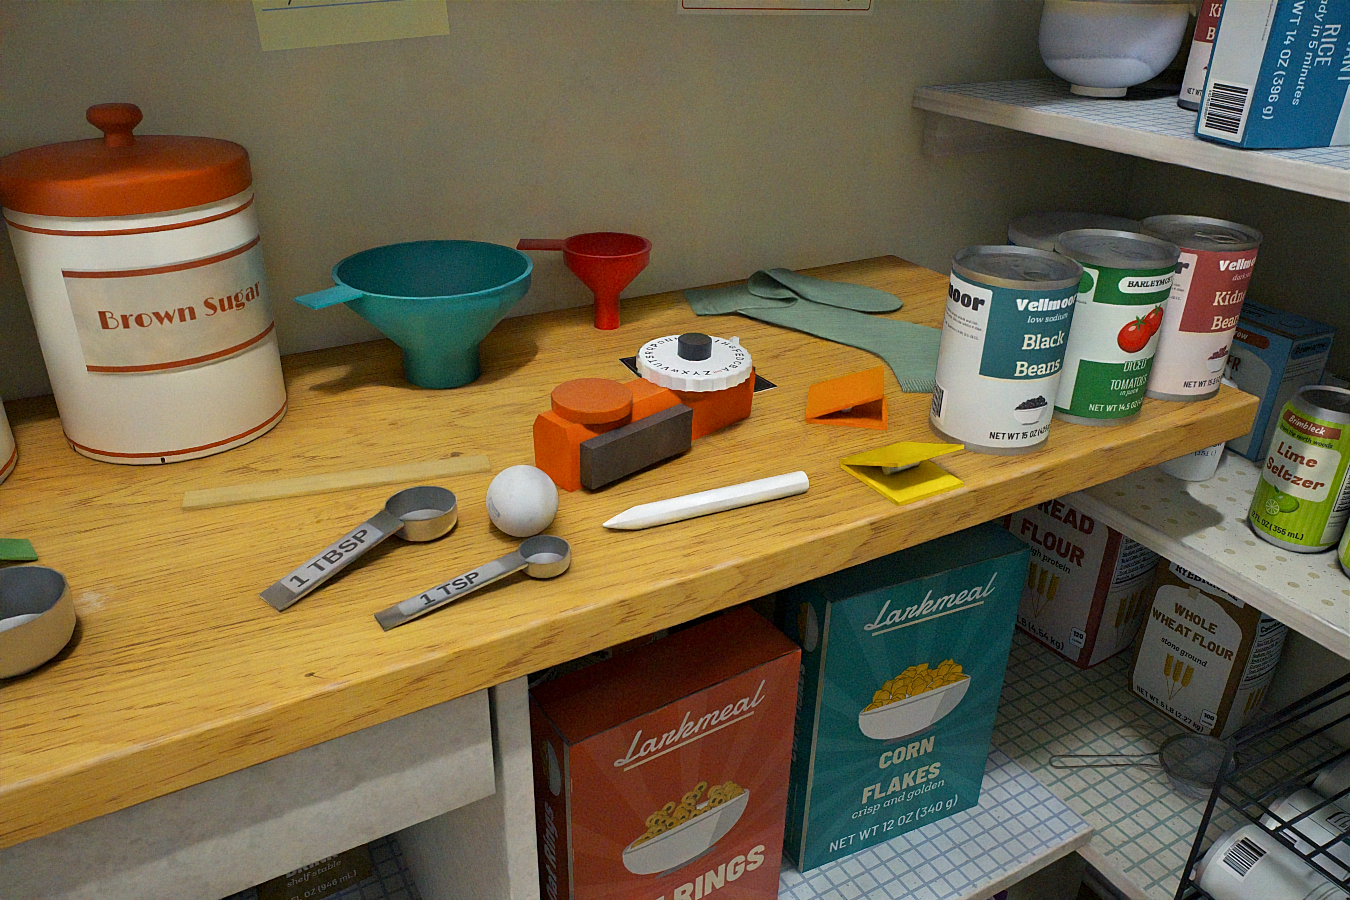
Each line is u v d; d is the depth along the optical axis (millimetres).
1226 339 710
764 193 935
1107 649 1206
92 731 415
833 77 921
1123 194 1184
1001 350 617
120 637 469
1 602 467
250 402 635
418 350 705
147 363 585
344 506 576
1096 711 1149
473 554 535
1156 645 1124
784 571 556
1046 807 984
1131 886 945
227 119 693
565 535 553
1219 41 710
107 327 572
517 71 778
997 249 661
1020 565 854
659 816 731
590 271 786
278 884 846
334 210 752
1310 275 1031
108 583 506
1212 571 802
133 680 443
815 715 833
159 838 446
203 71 675
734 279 958
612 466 591
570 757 656
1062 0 874
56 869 427
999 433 640
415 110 752
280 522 560
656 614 521
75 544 537
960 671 882
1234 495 894
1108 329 657
